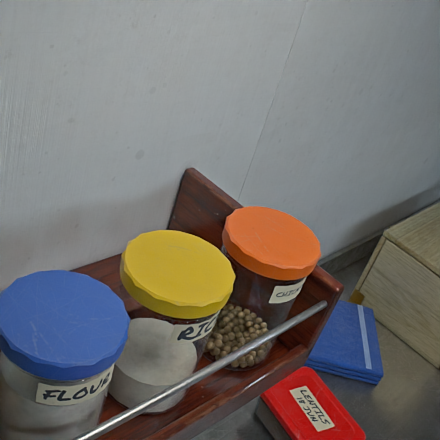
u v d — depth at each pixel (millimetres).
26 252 628
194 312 480
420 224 1239
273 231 593
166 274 495
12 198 571
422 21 967
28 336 400
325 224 1167
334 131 968
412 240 1174
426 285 1137
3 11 452
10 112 513
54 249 657
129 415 448
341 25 802
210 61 660
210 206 721
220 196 707
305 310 612
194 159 745
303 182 994
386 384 1084
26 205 590
